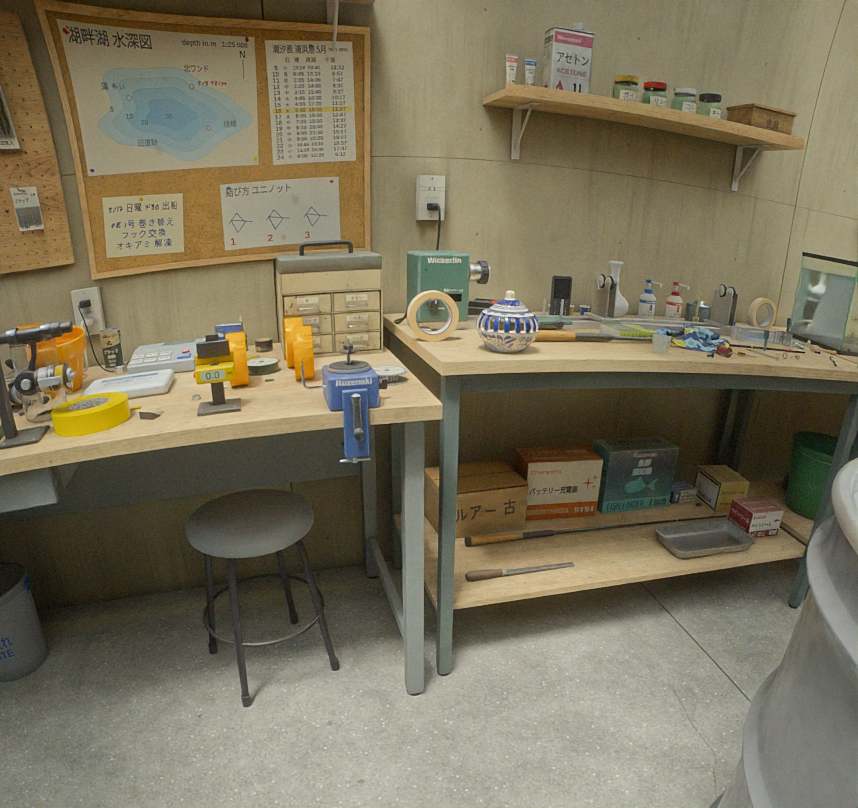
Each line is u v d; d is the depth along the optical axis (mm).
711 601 1954
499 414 1923
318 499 1906
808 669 568
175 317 1491
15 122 1113
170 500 1762
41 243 1259
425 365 1771
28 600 1514
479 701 1558
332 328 1419
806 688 567
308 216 1438
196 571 1912
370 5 1197
